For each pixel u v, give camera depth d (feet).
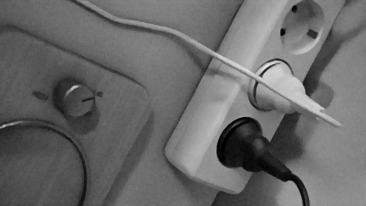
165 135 2.083
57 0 1.798
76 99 1.788
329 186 2.122
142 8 1.916
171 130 2.087
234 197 2.344
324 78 2.245
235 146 1.992
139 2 1.906
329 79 2.232
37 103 1.803
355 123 2.125
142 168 2.083
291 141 2.259
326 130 2.186
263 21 1.972
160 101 2.037
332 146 2.155
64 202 1.933
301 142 2.234
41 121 1.813
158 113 2.047
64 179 1.910
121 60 1.938
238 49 2.003
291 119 2.284
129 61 1.950
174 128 2.090
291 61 2.029
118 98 1.907
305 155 2.210
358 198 2.047
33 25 1.790
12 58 1.733
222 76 2.014
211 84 2.032
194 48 2.032
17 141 1.811
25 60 1.750
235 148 1.992
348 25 2.242
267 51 1.978
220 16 2.038
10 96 1.763
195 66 2.054
